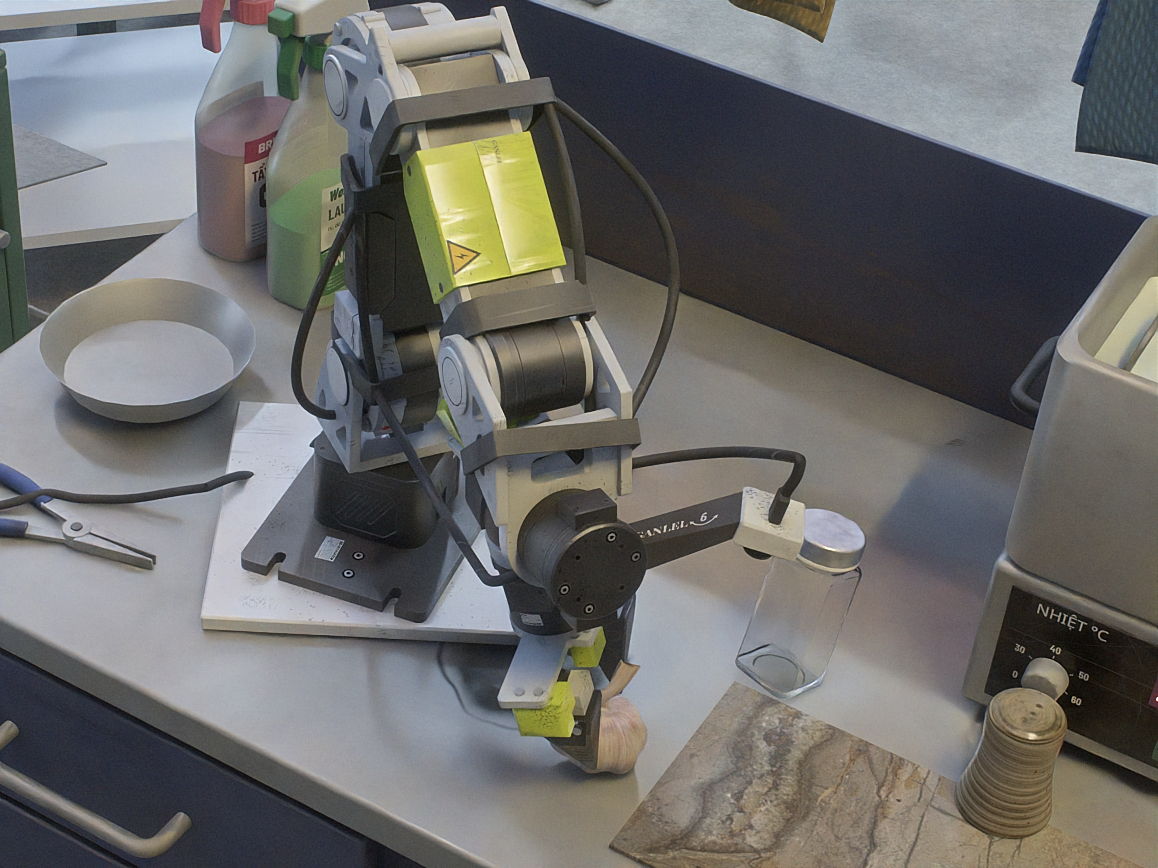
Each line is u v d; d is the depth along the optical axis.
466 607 1.438
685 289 1.743
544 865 1.296
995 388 1.643
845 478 1.587
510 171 1.221
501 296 1.202
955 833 1.333
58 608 1.429
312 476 1.512
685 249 1.723
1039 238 1.558
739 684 1.416
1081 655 1.339
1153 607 1.295
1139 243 1.332
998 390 1.642
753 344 1.702
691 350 1.690
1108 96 1.374
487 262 1.207
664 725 1.389
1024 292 1.587
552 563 1.174
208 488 1.490
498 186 1.217
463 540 1.305
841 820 1.334
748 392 1.656
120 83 3.208
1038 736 1.293
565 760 1.360
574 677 1.282
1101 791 1.373
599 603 1.196
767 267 1.691
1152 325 1.284
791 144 1.623
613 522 1.179
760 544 1.238
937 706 1.419
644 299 1.737
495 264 1.208
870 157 1.594
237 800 1.392
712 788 1.346
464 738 1.368
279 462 1.535
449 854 1.305
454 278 1.199
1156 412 1.226
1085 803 1.365
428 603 1.426
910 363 1.670
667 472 1.578
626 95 1.675
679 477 1.574
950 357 1.649
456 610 1.436
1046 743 1.293
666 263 1.739
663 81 1.651
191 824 1.433
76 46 3.278
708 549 1.518
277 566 1.455
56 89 3.183
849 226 1.634
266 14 1.637
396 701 1.388
